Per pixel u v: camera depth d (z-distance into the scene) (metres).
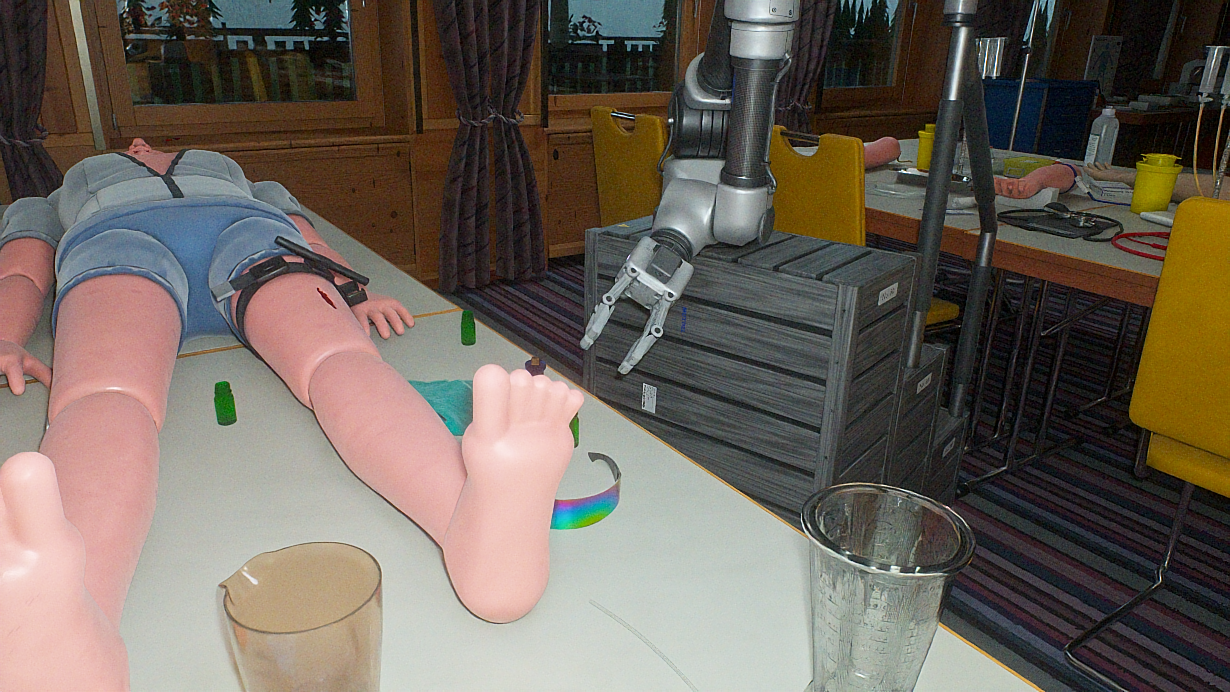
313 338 0.982
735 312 1.335
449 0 3.489
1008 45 5.621
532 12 3.719
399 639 0.671
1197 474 1.561
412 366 1.197
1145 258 1.882
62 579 0.472
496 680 0.632
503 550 0.634
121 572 0.626
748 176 1.092
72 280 1.061
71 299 1.030
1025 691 0.635
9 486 0.443
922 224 1.455
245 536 0.798
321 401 0.902
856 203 2.079
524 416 0.604
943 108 1.382
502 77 3.740
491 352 1.255
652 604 0.719
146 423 0.821
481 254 3.969
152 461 0.778
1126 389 3.003
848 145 2.039
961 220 2.214
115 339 0.929
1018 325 2.508
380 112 3.946
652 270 1.064
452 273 3.888
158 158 1.512
